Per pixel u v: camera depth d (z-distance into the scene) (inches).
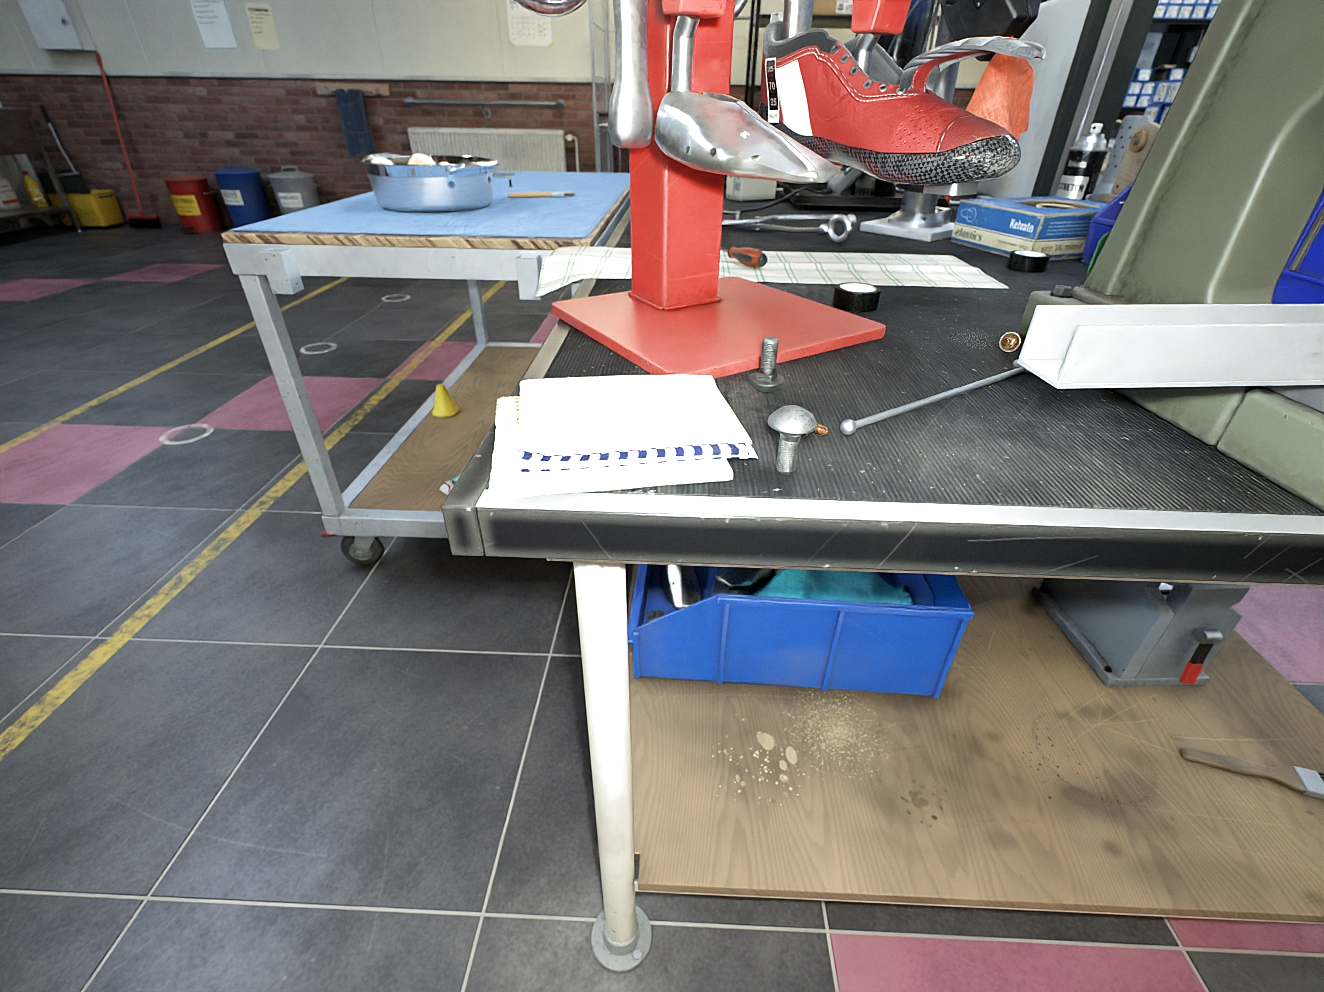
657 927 34.41
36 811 39.51
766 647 37.66
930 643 36.48
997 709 38.61
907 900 29.60
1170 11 158.70
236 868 36.75
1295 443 15.46
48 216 210.58
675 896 35.77
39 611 54.82
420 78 194.24
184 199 203.06
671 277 26.86
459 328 124.71
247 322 126.19
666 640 37.97
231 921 34.38
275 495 71.35
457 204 50.44
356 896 35.55
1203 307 14.47
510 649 51.75
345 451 80.49
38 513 67.63
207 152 208.80
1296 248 27.12
